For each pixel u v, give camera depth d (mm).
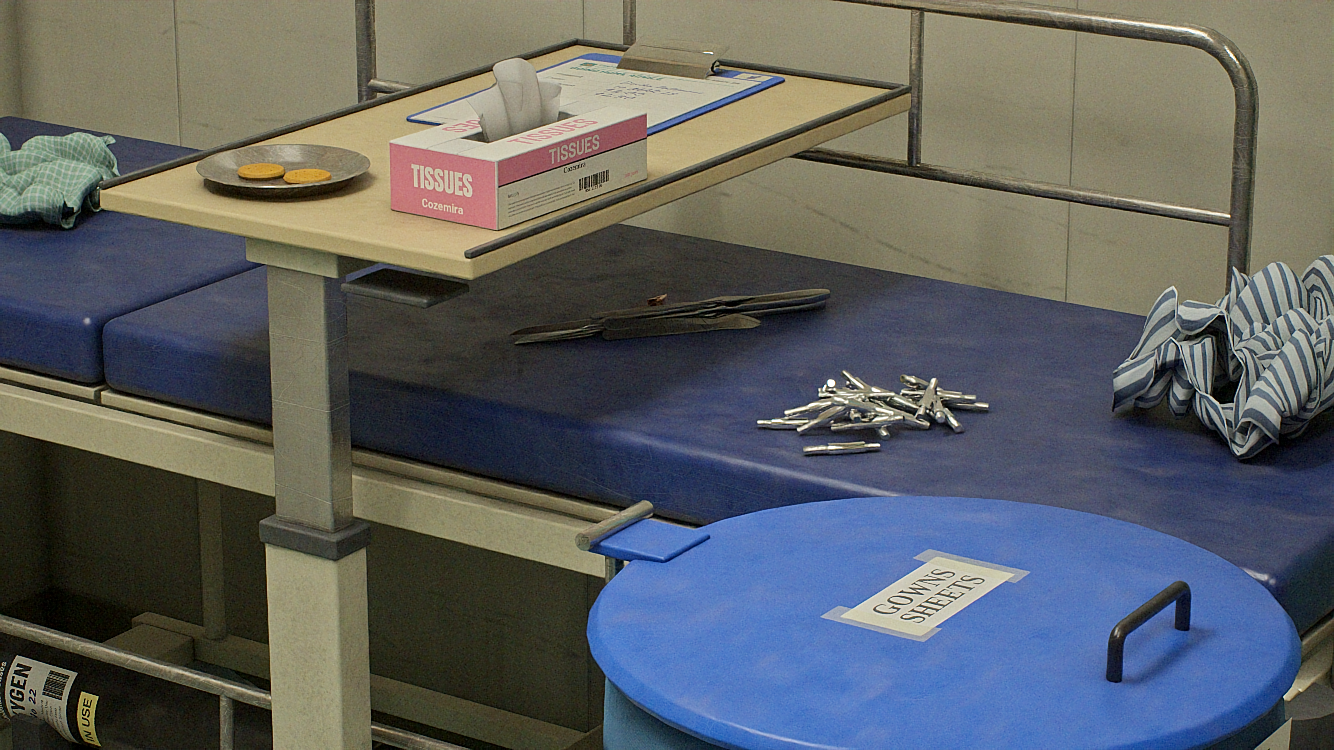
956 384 2859
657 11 3521
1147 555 2242
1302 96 3129
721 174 2882
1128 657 2062
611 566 2291
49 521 4262
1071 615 2123
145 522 4163
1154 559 2234
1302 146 3143
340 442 2760
